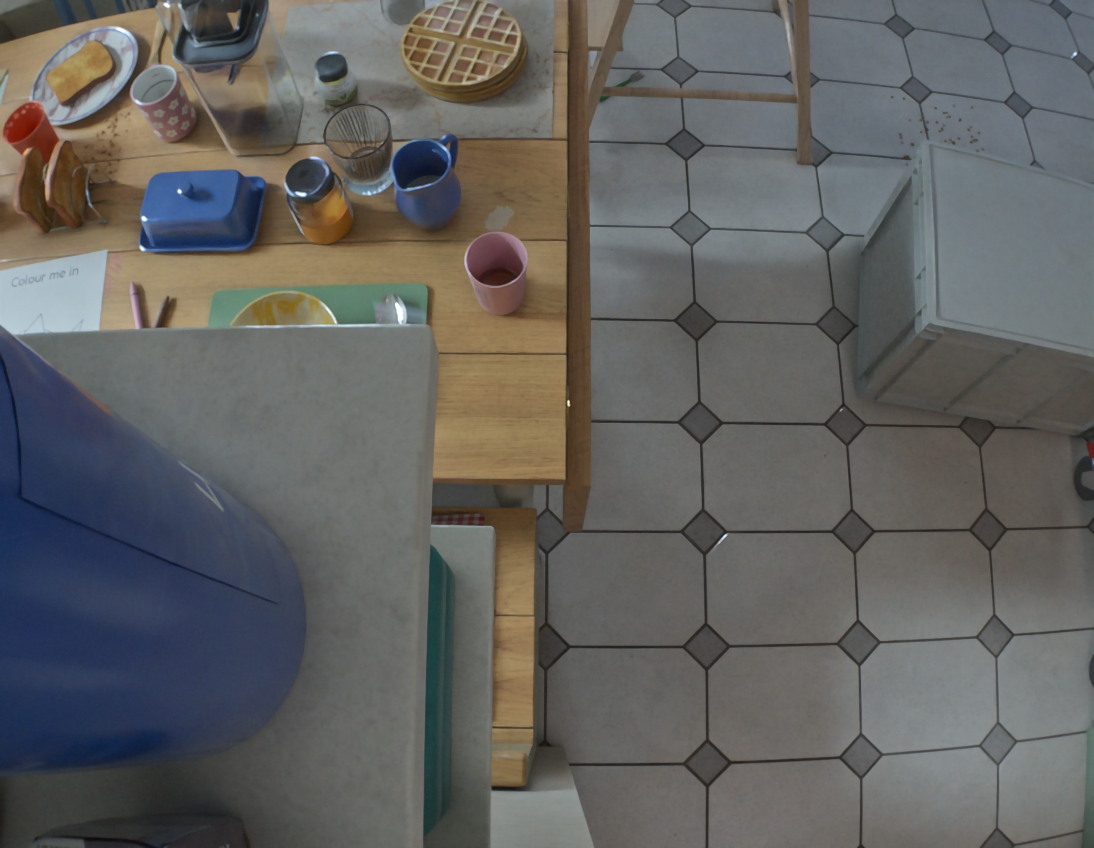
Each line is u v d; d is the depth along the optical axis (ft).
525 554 4.396
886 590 5.845
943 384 5.784
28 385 0.316
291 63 4.098
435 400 0.800
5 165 3.985
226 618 0.506
